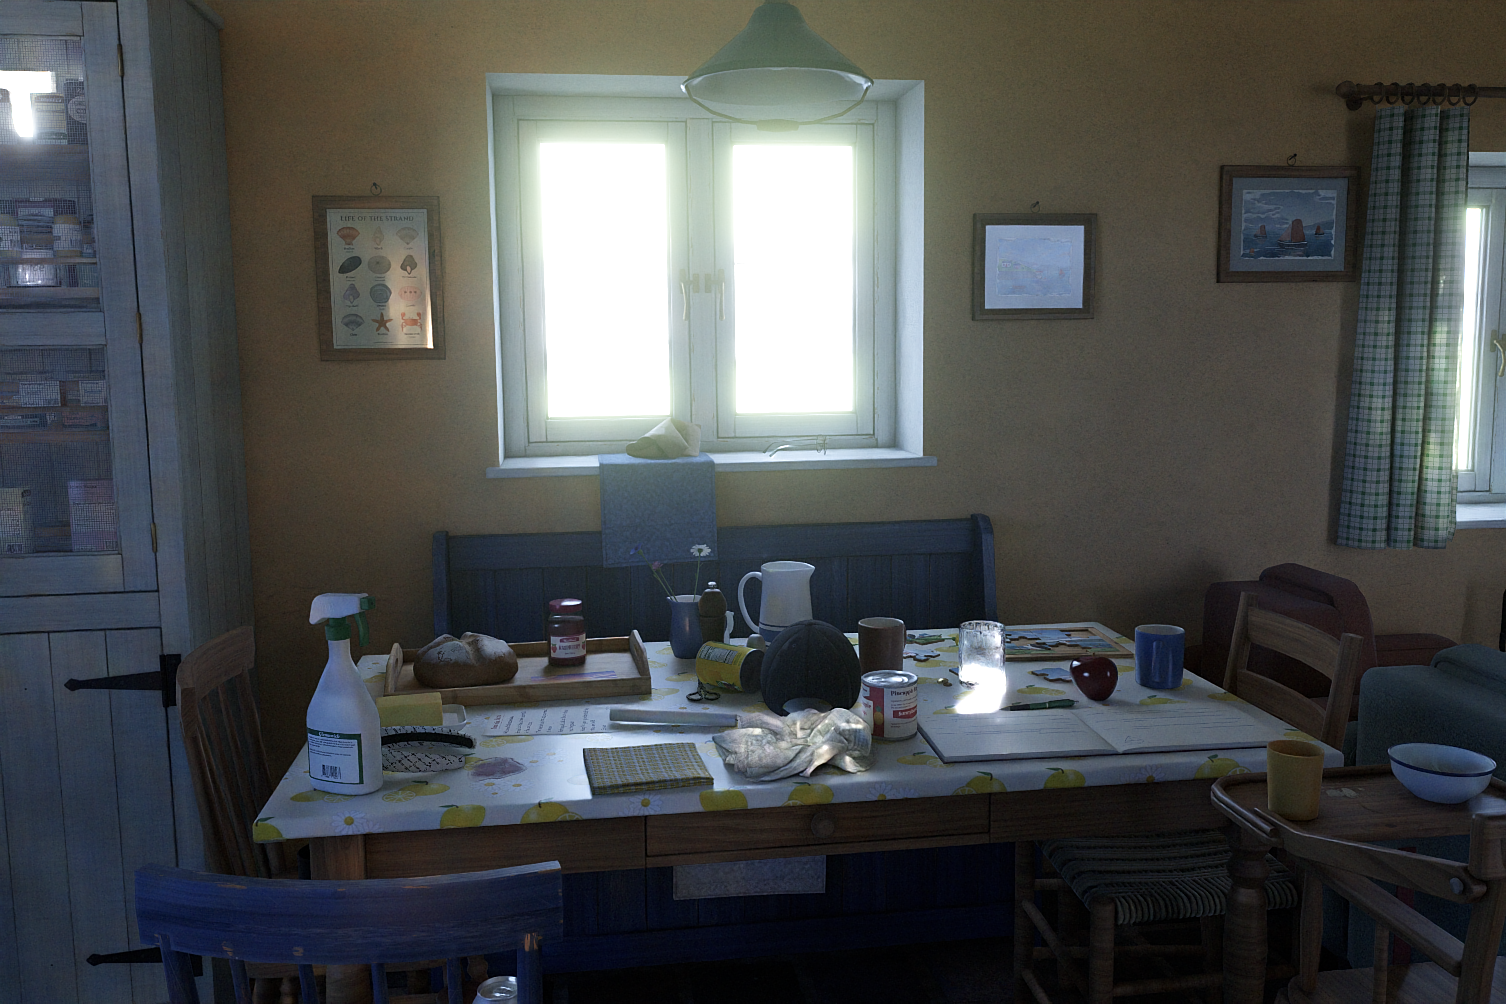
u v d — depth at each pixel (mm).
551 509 2887
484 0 2735
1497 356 3463
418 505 2843
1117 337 3035
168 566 2320
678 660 2344
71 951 2377
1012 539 3057
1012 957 2744
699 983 2649
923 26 2879
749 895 2640
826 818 1738
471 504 2860
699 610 2214
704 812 1743
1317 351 3114
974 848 2701
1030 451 3037
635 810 1649
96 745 2339
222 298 2628
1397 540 3070
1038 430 3034
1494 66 3092
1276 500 3145
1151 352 3052
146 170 2234
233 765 2608
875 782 1695
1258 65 3005
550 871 1150
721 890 2591
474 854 1705
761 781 1695
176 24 2367
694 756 1781
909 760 1777
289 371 2768
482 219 2789
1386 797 1644
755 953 2644
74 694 2322
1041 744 1809
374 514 2831
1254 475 3129
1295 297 3088
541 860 1719
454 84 2747
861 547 2963
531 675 2222
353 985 1688
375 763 1670
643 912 2611
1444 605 3248
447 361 2814
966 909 2702
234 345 2712
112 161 2224
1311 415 3132
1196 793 1850
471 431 2840
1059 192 2971
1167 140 2994
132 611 2320
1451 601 3250
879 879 2678
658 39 2798
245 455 2776
